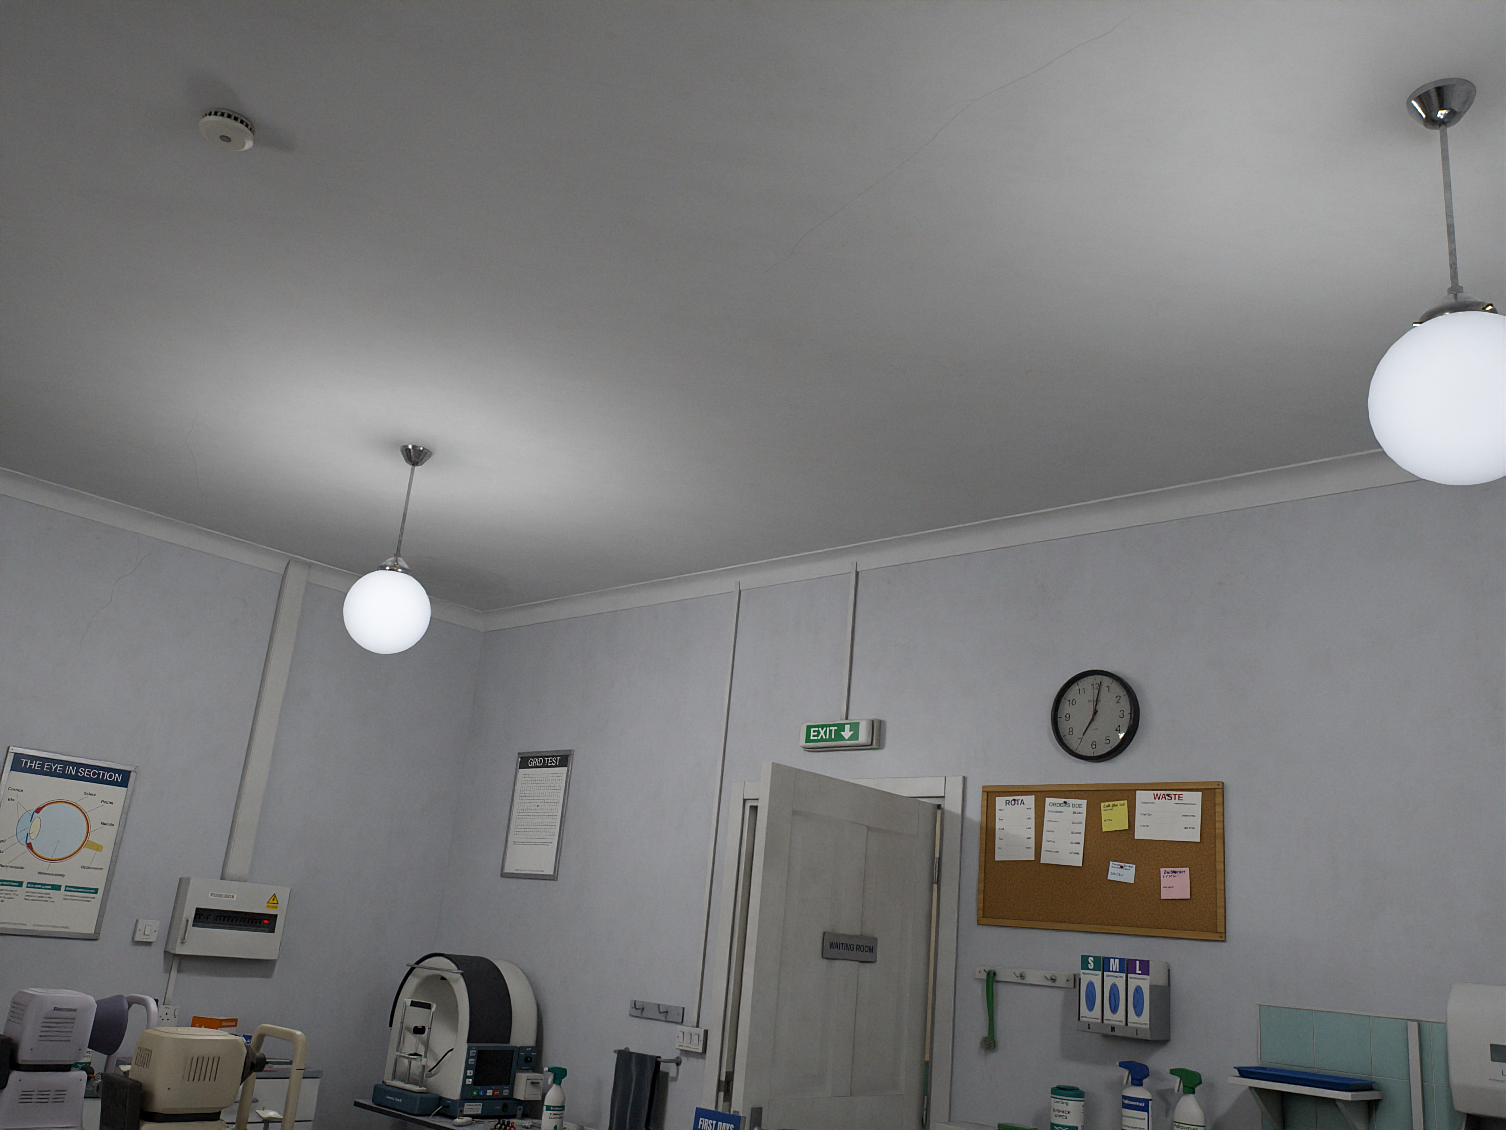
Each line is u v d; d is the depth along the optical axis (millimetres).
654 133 2545
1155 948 3801
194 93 2556
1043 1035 3966
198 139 2710
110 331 3688
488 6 2235
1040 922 4059
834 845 3993
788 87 2372
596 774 5754
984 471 4112
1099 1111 3782
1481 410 1945
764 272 3028
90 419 4400
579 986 5451
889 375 3500
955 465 4085
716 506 4679
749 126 2495
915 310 3138
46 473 5028
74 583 5223
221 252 3176
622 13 2222
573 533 5157
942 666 4612
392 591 4128
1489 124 2294
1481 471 2007
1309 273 2818
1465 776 3363
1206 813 3796
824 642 5033
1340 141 2377
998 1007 4096
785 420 3862
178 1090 2755
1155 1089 3688
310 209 2941
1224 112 2328
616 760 5687
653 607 5801
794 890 3825
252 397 4073
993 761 4358
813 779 3946
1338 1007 3419
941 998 4227
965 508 4459
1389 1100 3271
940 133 2462
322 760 5924
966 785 4406
